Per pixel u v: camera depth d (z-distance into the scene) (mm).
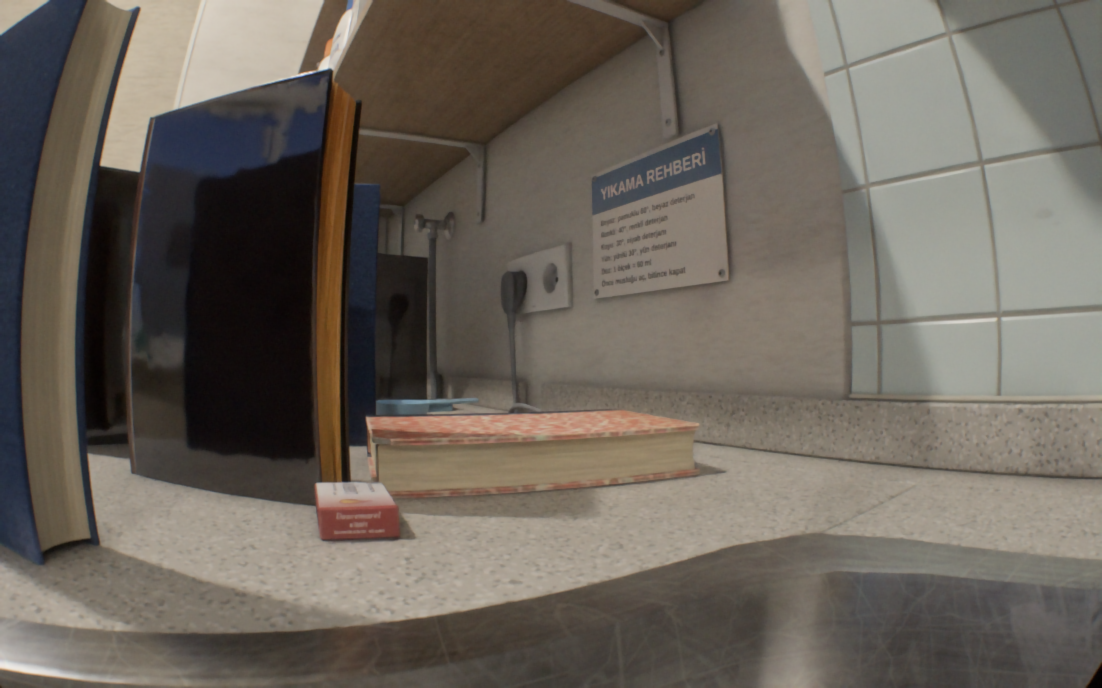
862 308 383
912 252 344
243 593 161
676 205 567
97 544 171
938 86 310
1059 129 230
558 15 565
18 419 136
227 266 295
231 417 290
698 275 540
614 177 656
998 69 264
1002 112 268
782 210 458
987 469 278
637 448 371
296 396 287
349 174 337
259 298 291
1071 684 92
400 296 926
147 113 1635
